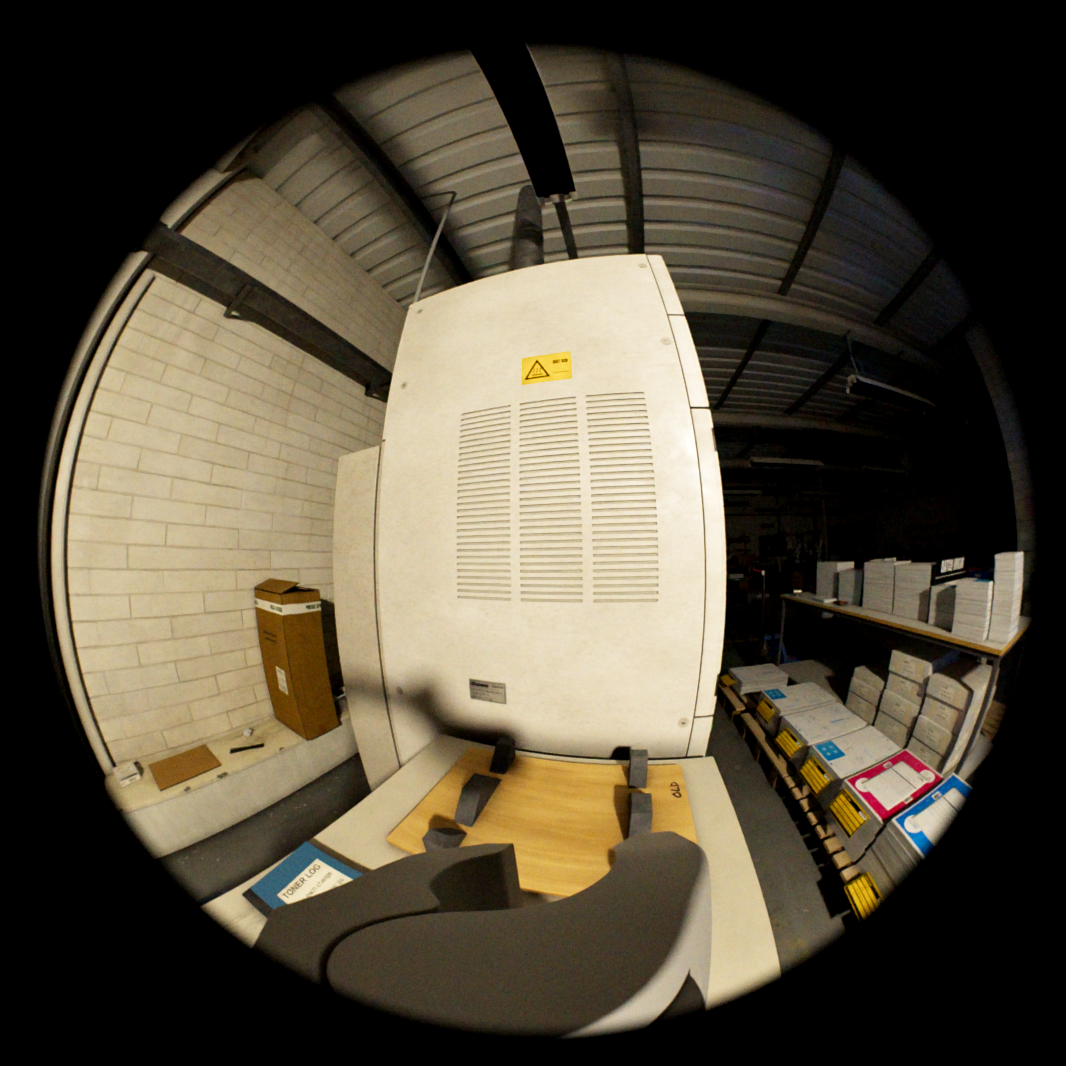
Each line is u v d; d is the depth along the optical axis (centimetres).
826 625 329.6
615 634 53.1
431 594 63.1
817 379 281.8
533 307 60.7
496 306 63.5
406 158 67.8
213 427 86.5
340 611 70.9
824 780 58.9
